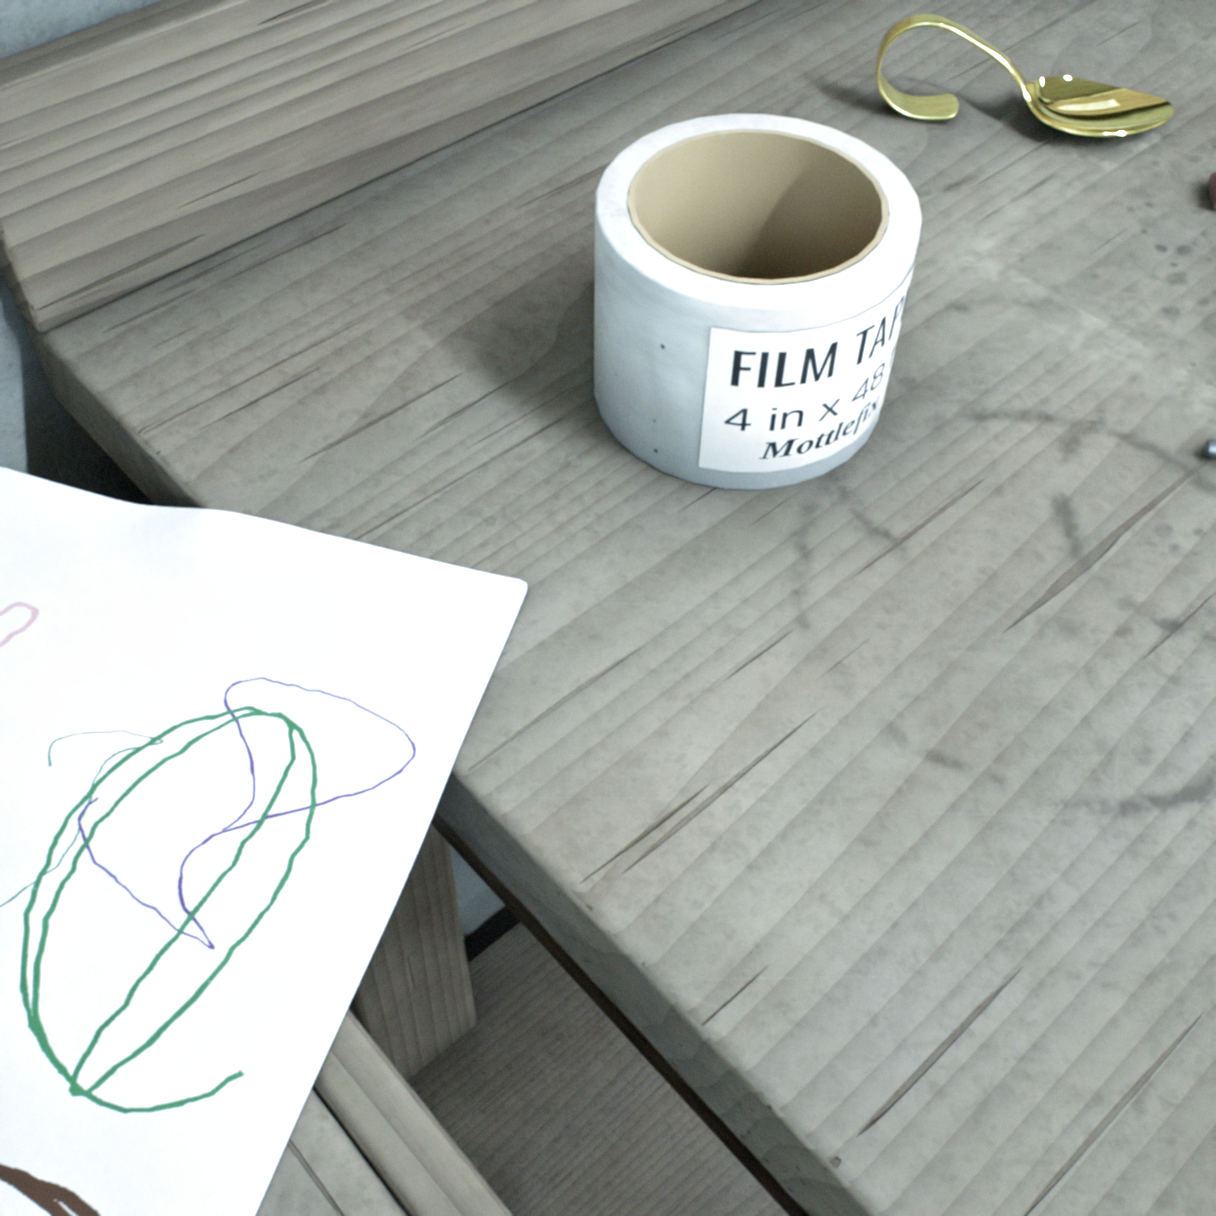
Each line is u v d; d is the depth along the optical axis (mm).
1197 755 382
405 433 460
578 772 377
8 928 345
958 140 573
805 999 337
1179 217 541
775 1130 327
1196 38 627
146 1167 309
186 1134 314
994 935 348
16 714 386
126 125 461
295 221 533
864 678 398
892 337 426
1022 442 460
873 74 605
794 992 338
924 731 387
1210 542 433
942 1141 315
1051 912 352
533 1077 1029
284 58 487
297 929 348
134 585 421
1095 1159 313
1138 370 484
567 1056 1040
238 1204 305
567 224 534
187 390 472
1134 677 399
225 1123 316
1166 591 420
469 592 416
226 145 492
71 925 346
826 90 596
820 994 337
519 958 1089
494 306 502
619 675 398
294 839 365
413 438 458
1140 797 374
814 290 391
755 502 442
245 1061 325
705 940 346
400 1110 320
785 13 638
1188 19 638
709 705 391
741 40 622
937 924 350
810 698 393
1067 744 384
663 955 343
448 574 420
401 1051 984
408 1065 1010
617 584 419
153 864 358
